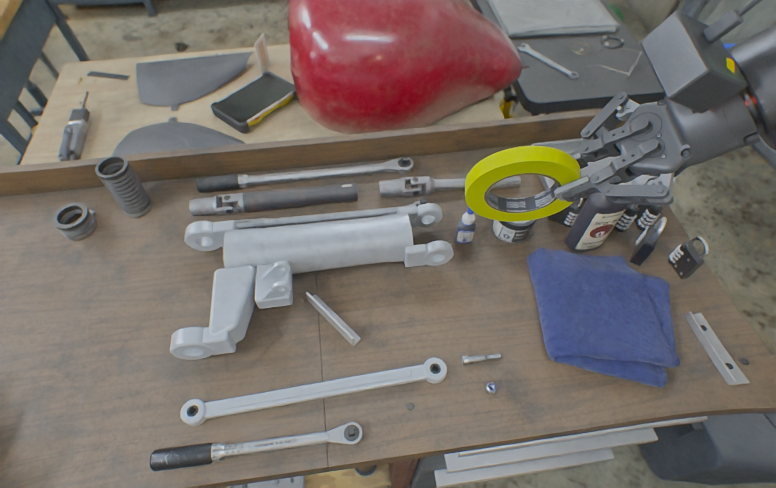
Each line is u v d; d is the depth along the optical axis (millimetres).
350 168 1020
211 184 983
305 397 735
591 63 1511
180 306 848
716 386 757
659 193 431
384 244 835
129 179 901
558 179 495
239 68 1407
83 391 758
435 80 1104
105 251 920
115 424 728
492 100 1356
